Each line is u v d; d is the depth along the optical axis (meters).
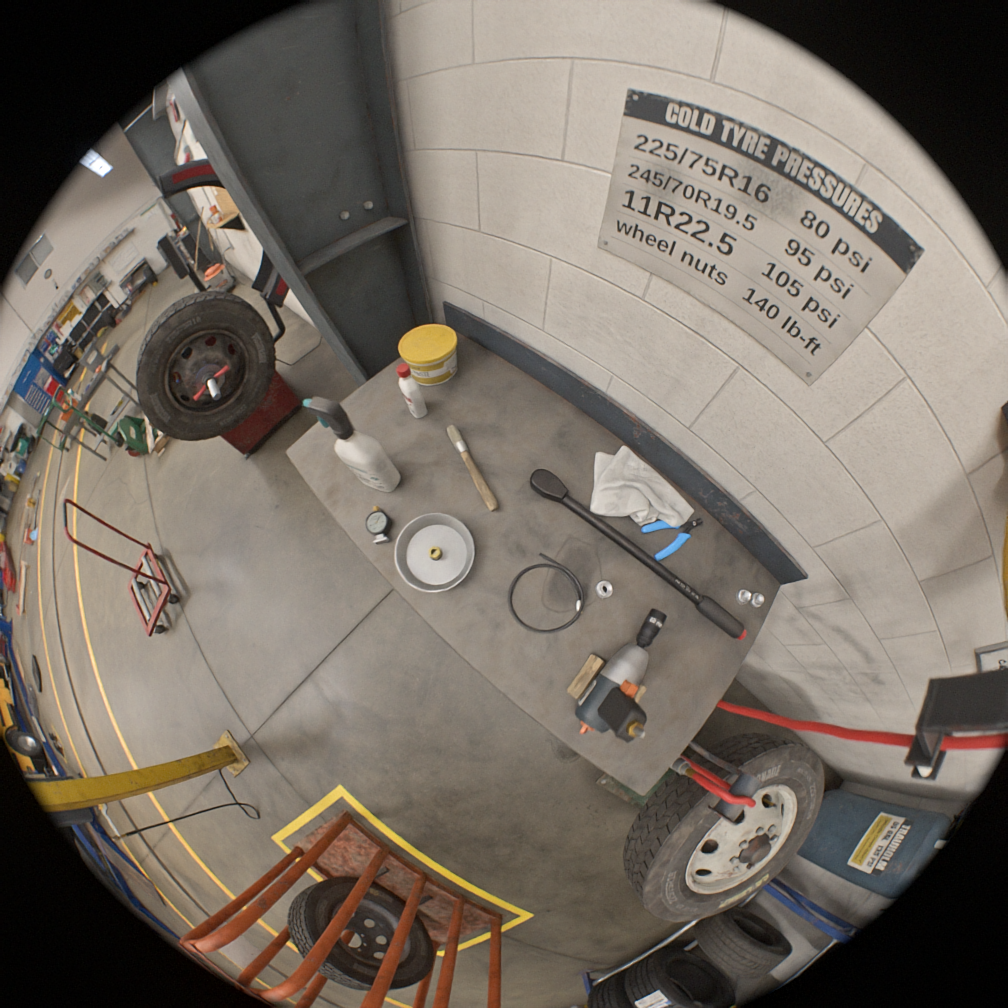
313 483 0.675
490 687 1.318
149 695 1.090
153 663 1.185
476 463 0.693
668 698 0.522
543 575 0.611
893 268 0.105
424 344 0.697
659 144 0.203
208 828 0.777
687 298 0.392
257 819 0.910
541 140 0.287
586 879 0.900
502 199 0.439
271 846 0.847
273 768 1.079
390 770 1.150
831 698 0.699
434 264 0.728
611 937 0.649
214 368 0.950
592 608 0.589
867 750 0.583
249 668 1.277
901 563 0.305
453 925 0.608
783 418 0.406
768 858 0.375
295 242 0.474
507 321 0.745
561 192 0.365
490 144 0.331
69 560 1.333
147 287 4.112
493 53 0.134
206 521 1.564
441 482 0.677
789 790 0.478
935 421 0.158
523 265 0.561
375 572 1.494
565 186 0.351
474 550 0.627
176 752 0.976
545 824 1.058
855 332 0.211
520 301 0.658
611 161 0.269
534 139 0.290
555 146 0.287
